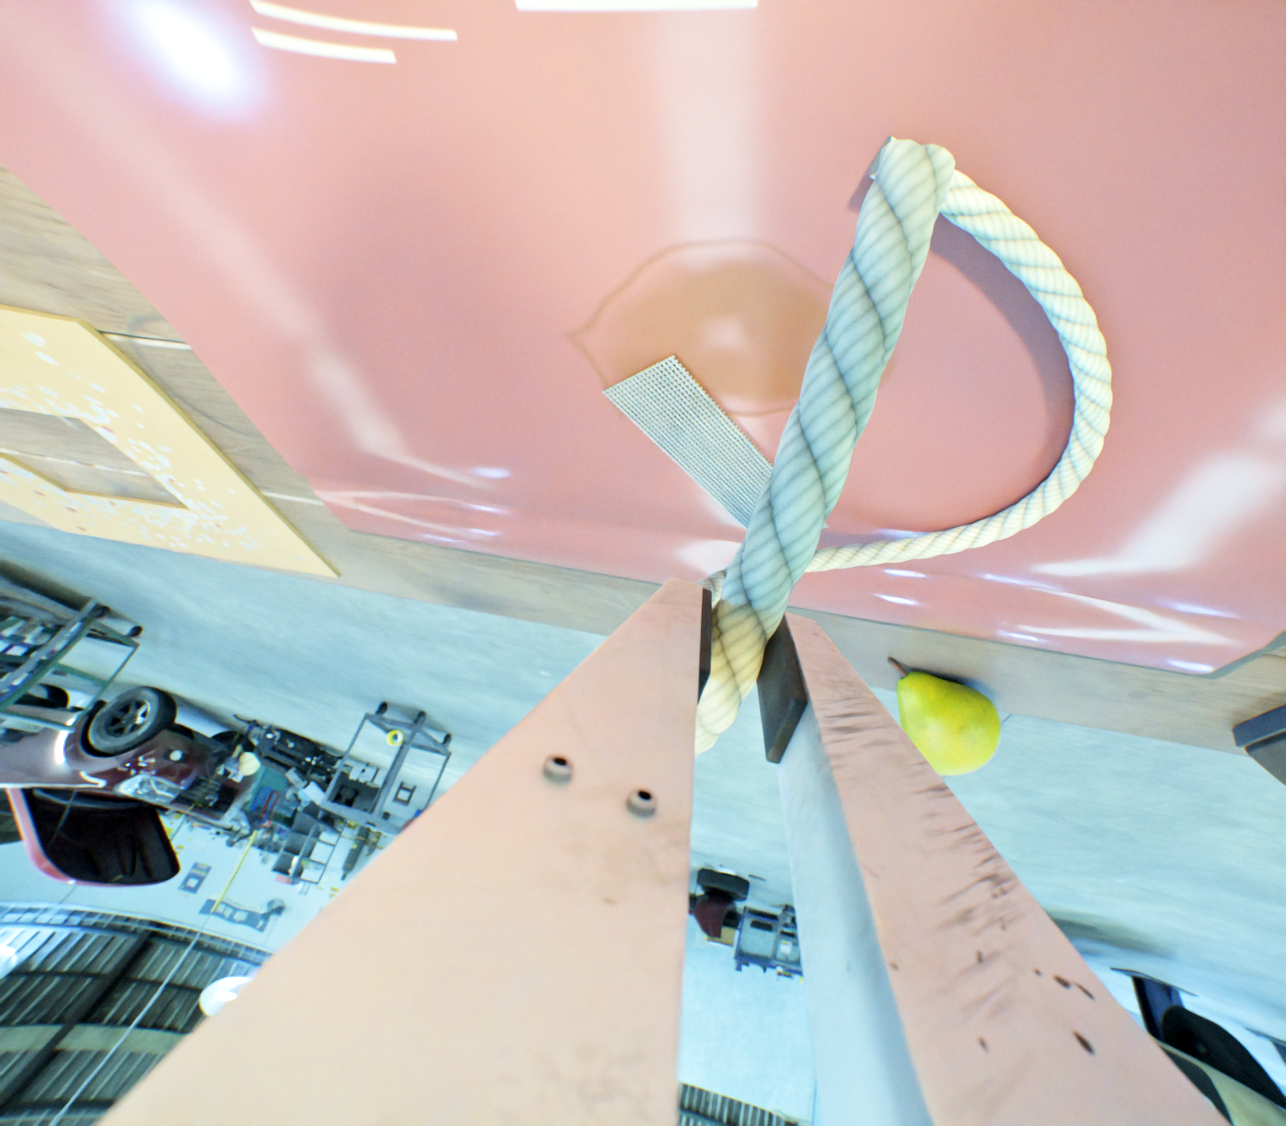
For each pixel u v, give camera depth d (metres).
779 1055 10.310
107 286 0.343
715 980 10.991
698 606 0.107
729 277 0.218
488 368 0.284
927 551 0.300
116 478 0.550
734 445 0.283
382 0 0.176
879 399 0.246
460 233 0.229
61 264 0.339
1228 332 0.192
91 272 0.337
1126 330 0.198
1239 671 0.387
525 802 0.053
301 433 0.365
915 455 0.266
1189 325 0.193
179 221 0.254
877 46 0.156
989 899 0.058
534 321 0.255
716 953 11.222
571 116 0.186
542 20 0.168
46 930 12.494
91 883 6.602
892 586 0.355
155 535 0.633
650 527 0.363
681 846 0.054
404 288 0.256
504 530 0.407
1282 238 0.173
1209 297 0.185
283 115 0.207
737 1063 10.295
